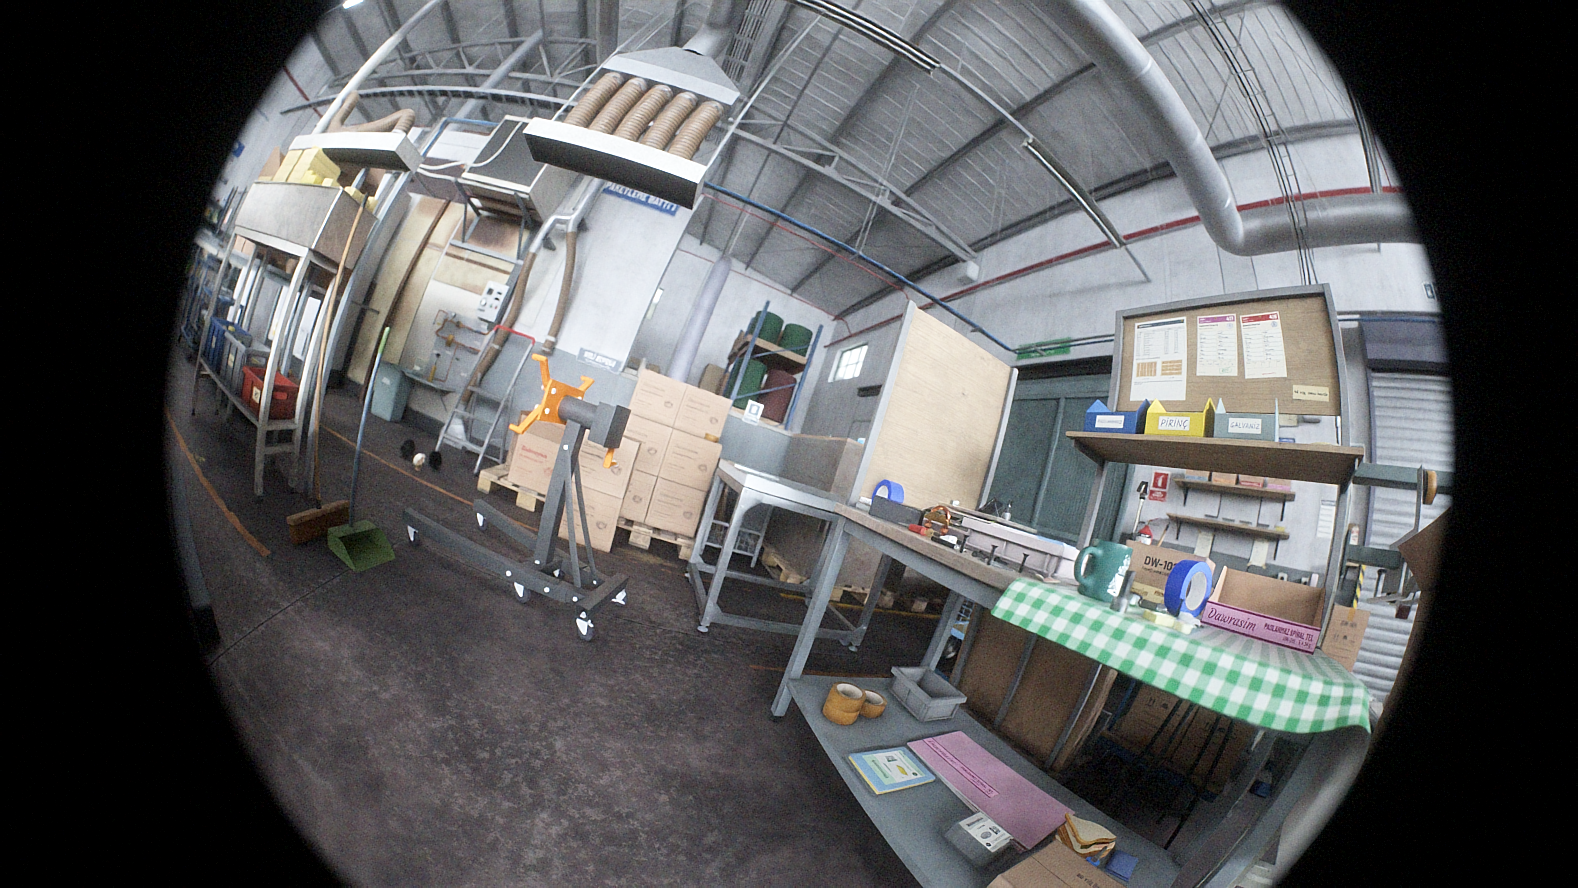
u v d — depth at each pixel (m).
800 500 1.820
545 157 1.300
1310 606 0.280
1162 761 0.722
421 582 0.932
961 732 0.993
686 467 2.761
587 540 1.495
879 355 8.728
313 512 0.611
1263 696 0.145
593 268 3.216
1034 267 4.743
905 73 3.525
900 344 1.304
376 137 0.572
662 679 1.194
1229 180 1.892
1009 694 1.182
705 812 0.655
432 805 0.268
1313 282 1.140
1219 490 2.036
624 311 3.362
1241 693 0.173
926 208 5.980
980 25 2.387
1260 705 0.141
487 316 2.755
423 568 1.013
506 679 0.796
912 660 2.061
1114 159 3.127
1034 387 4.324
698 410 3.043
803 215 7.669
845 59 3.606
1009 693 1.184
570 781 0.576
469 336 2.784
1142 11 1.066
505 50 3.267
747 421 3.842
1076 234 4.211
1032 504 3.901
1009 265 5.450
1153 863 0.261
